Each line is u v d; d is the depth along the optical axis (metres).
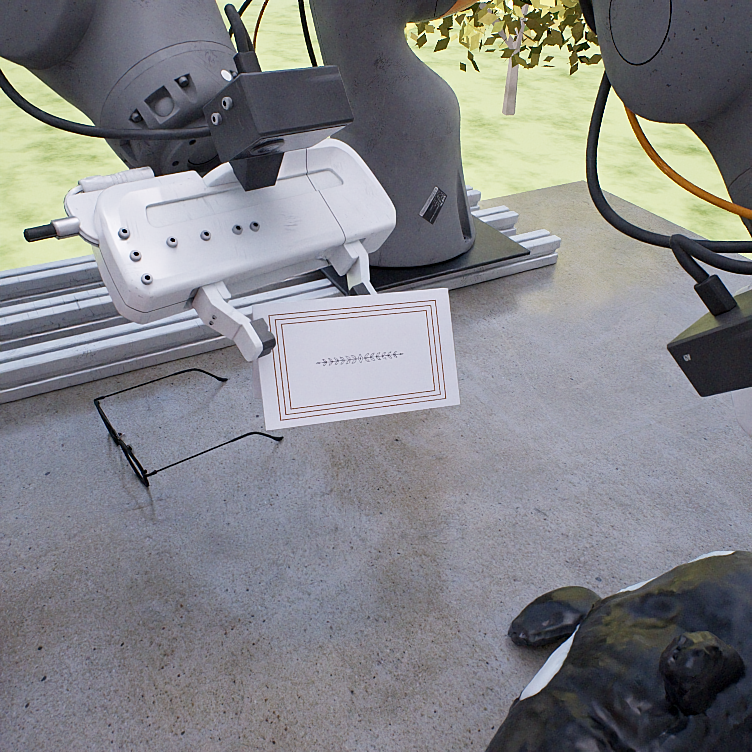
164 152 0.443
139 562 0.596
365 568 0.596
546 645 0.541
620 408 0.782
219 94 0.376
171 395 0.783
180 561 0.598
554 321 0.929
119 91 0.427
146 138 0.422
